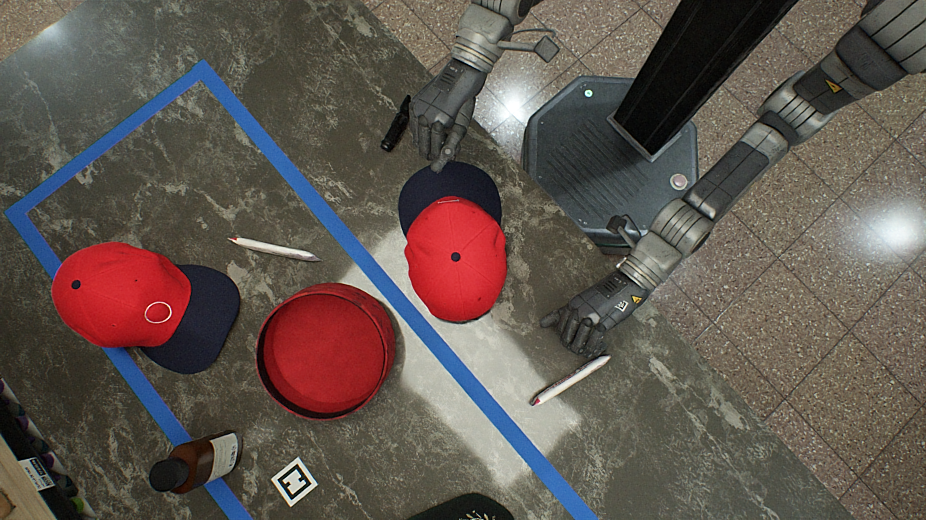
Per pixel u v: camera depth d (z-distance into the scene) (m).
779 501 0.817
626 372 0.855
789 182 1.737
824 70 0.668
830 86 0.686
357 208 0.907
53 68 0.956
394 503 0.812
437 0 1.862
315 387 0.841
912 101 1.801
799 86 0.761
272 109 0.942
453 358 0.857
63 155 0.922
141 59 0.961
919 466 1.559
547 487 0.819
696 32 1.013
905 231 1.706
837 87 0.674
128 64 0.959
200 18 0.979
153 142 0.928
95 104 0.942
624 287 0.737
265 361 0.785
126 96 0.946
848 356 1.624
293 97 0.947
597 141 1.494
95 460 0.821
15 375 0.845
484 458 0.827
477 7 0.669
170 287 0.804
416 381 0.850
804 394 1.600
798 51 1.835
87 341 0.858
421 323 0.868
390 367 0.808
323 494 0.814
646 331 0.869
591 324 0.731
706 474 0.824
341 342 0.858
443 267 0.757
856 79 0.625
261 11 0.982
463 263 0.756
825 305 1.655
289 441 0.829
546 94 1.792
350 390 0.844
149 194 0.909
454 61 0.685
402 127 0.916
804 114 0.786
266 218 0.902
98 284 0.743
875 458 1.563
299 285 0.879
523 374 0.853
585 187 1.465
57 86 0.949
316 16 0.981
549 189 1.464
